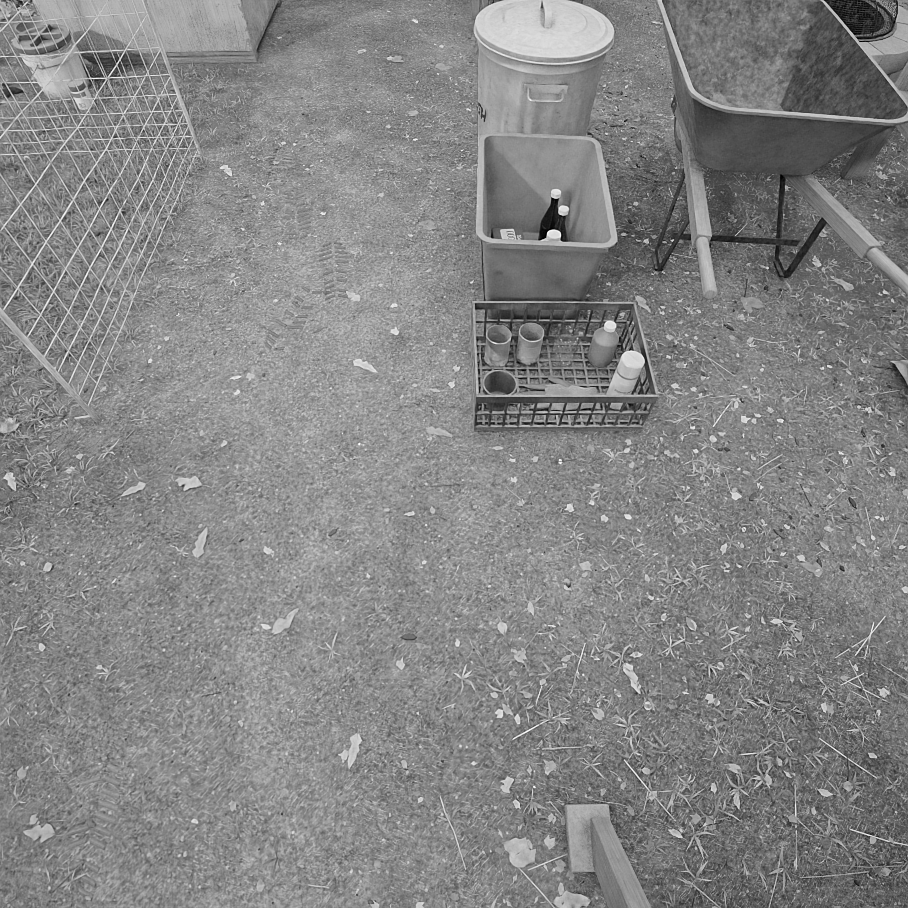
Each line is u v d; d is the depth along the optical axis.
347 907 1.089
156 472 1.585
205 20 2.628
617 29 3.077
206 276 1.987
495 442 1.657
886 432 1.702
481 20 1.812
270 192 2.245
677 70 1.794
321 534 1.499
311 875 1.115
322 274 2.007
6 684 1.285
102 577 1.425
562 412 1.603
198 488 1.562
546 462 1.625
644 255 2.085
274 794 1.189
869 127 1.525
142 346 1.823
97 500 1.536
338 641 1.358
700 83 2.027
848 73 1.755
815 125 1.534
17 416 1.674
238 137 2.447
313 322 1.887
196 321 1.882
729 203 2.266
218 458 1.612
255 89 2.669
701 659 1.350
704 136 1.666
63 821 1.148
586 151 1.875
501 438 1.664
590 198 1.840
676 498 1.573
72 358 1.793
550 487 1.584
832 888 1.111
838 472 1.624
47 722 1.245
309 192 2.251
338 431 1.667
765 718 1.282
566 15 1.803
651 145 2.474
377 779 1.208
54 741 1.227
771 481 1.606
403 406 1.717
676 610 1.411
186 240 2.093
